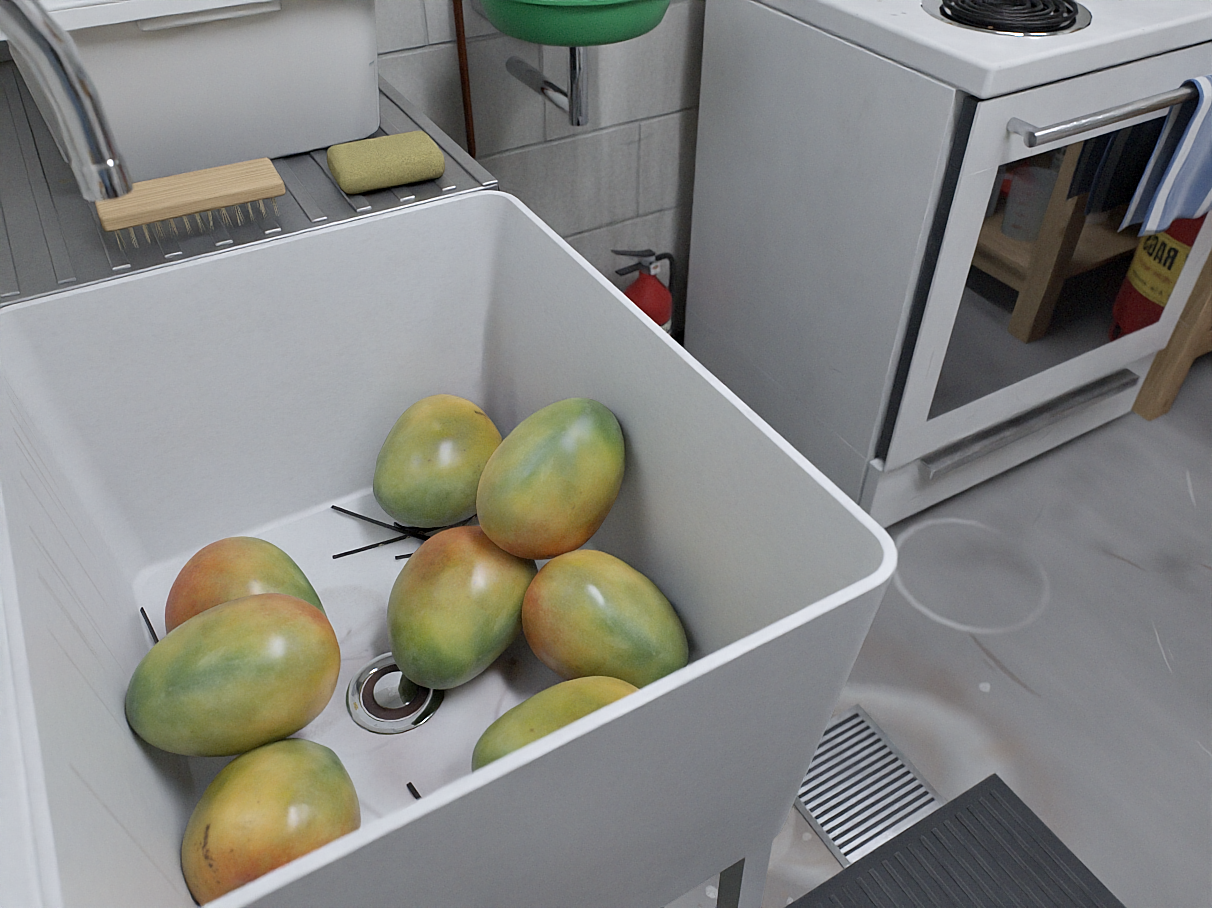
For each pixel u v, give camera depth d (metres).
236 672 0.687
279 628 0.708
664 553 0.874
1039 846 1.374
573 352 0.921
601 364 0.875
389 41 1.504
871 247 1.490
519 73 1.588
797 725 0.652
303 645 0.711
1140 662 1.622
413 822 0.461
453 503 0.971
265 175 0.901
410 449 0.966
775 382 1.852
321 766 0.696
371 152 0.954
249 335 0.913
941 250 1.370
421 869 0.497
